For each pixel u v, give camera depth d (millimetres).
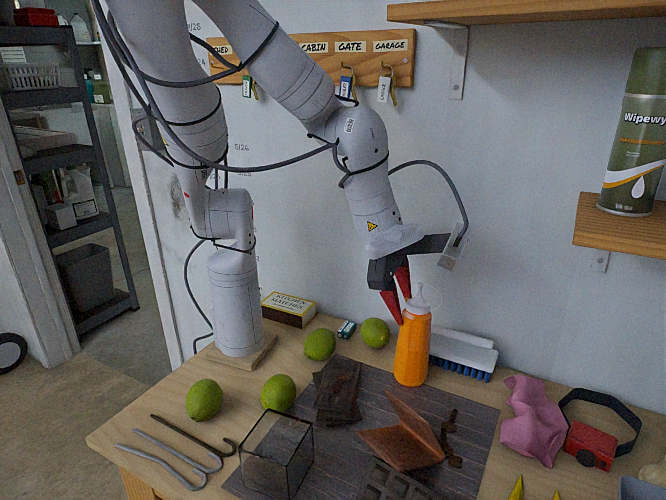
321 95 541
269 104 905
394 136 796
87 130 4513
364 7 737
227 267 771
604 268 699
